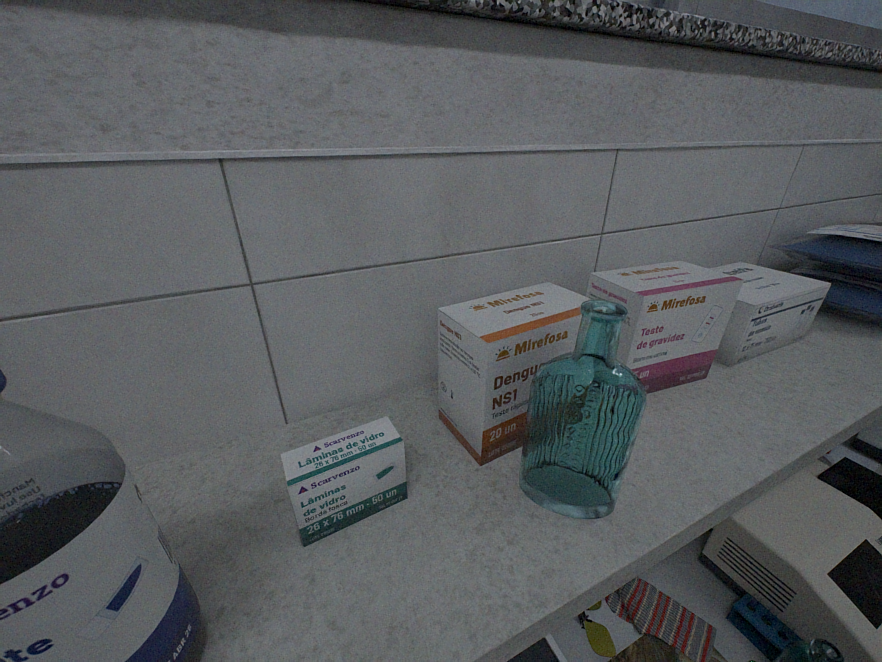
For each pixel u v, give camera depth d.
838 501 0.719
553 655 0.578
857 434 1.107
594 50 0.355
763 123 0.505
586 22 0.324
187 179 0.261
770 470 0.315
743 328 0.435
